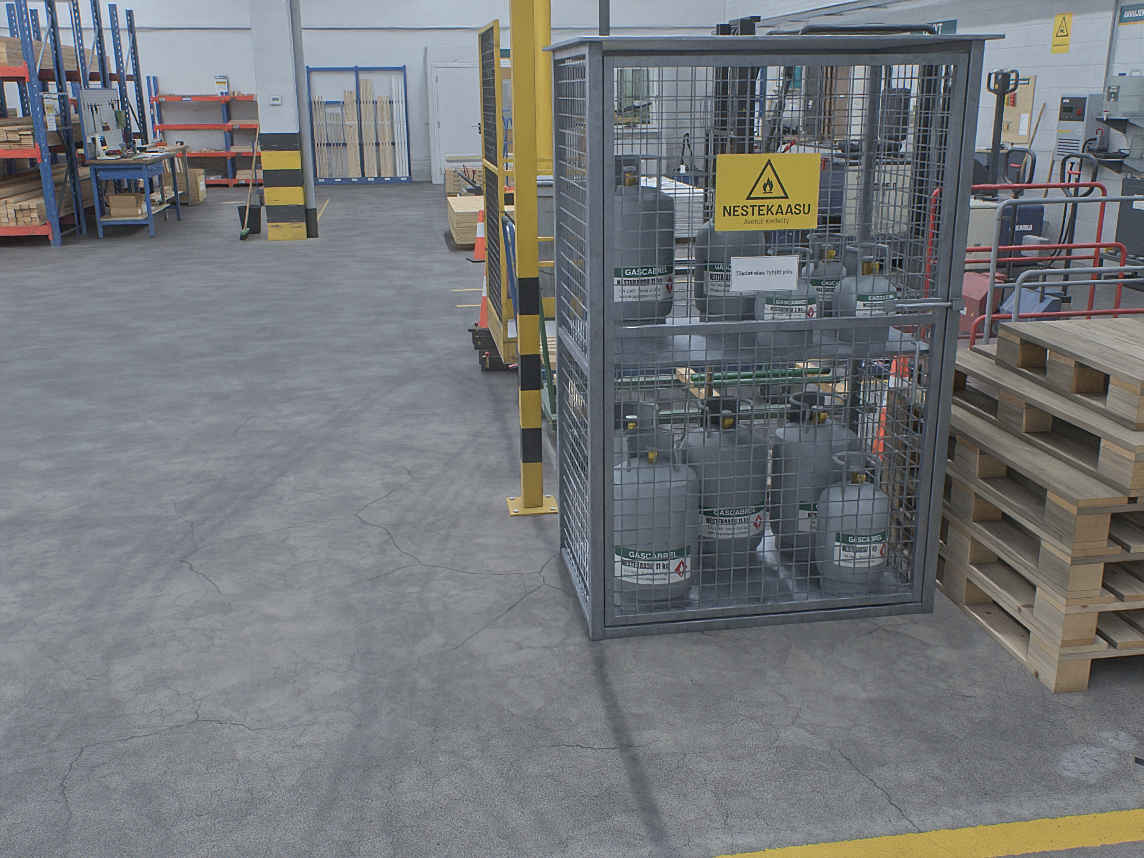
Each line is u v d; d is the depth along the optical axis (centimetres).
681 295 929.1
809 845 252.8
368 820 263.0
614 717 304.9
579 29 2116.4
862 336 349.9
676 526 343.1
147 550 420.0
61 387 655.5
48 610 372.0
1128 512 328.6
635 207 349.0
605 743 292.9
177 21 2007.3
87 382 666.3
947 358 338.6
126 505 466.2
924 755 286.4
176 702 314.9
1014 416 351.7
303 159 1296.6
